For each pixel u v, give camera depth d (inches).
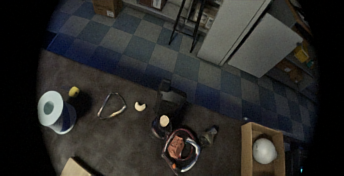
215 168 11.51
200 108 13.78
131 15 65.16
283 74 72.88
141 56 55.77
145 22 65.33
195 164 11.25
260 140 11.92
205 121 13.27
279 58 51.30
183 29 70.25
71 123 9.69
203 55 62.40
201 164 11.37
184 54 62.57
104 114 11.08
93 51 50.89
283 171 11.46
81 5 60.22
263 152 11.09
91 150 9.63
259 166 12.41
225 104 56.22
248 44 50.55
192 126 12.69
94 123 10.54
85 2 61.78
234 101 58.18
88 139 9.90
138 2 65.20
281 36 43.61
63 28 51.73
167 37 64.56
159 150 11.03
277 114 62.00
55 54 12.09
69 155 8.96
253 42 49.20
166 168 10.55
